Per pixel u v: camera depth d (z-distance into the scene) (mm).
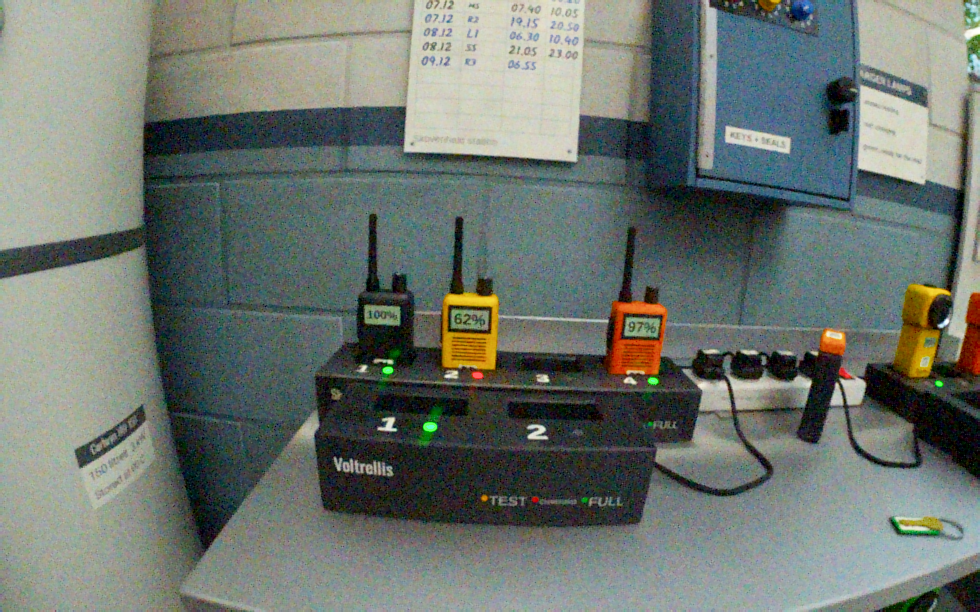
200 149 669
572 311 732
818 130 504
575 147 659
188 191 686
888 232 697
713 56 485
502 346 711
